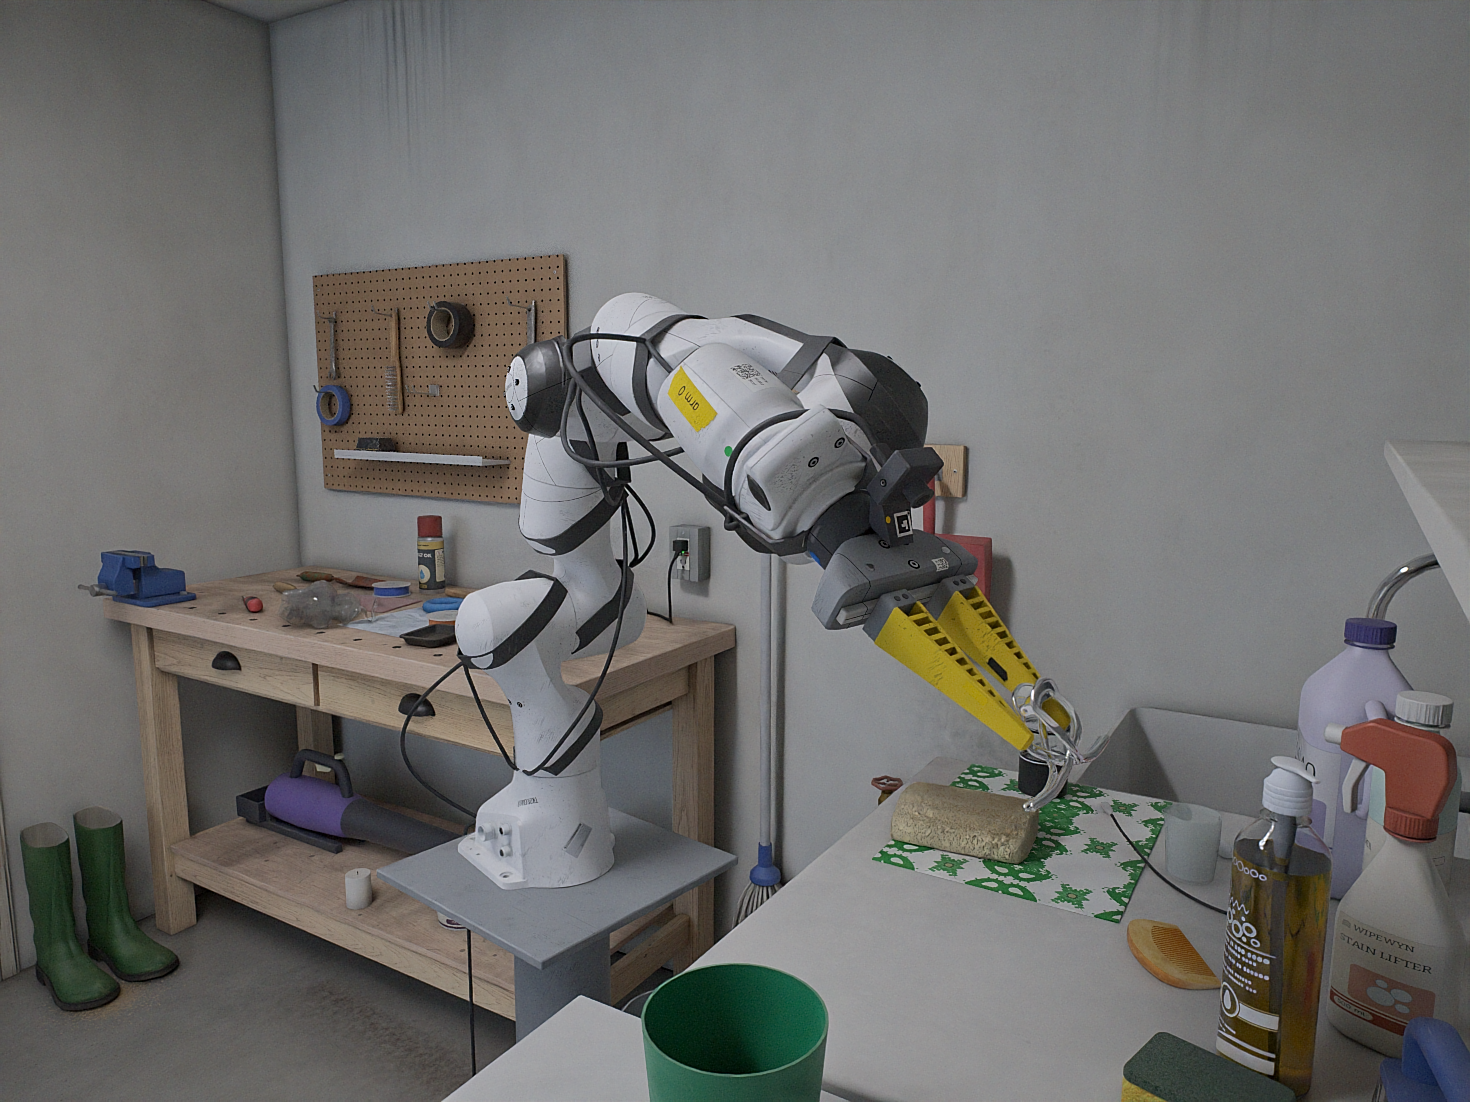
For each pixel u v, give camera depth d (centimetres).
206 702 284.9
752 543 78.6
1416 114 153.3
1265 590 172.0
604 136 230.4
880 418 76.2
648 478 236.0
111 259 253.8
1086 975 87.0
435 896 125.8
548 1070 74.3
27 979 245.5
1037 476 189.5
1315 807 100.1
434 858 136.1
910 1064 75.3
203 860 255.6
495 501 258.9
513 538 260.6
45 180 239.8
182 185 267.4
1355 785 78.6
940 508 200.1
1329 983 80.3
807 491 65.0
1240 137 165.6
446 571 274.9
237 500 287.9
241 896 250.1
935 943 92.0
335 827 256.8
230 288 281.0
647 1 220.1
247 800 272.6
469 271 253.7
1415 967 74.3
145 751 260.7
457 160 254.3
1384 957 75.7
